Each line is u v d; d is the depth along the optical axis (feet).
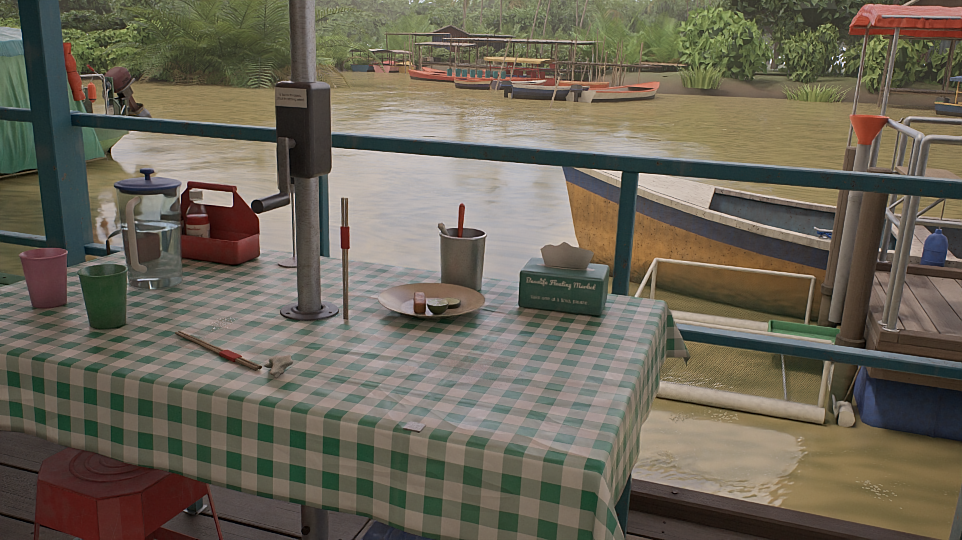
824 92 119.619
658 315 4.866
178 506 4.728
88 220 8.582
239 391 3.580
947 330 12.317
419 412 3.445
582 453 3.146
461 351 4.161
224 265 5.581
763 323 16.548
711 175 6.244
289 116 4.256
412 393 3.631
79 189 8.414
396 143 7.047
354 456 3.374
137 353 3.967
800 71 130.526
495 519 3.199
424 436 3.251
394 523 3.355
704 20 143.108
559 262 4.948
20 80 30.949
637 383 3.896
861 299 12.408
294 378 3.744
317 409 3.434
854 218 14.208
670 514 7.028
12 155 30.702
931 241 15.631
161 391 3.644
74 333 4.201
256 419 3.496
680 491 7.128
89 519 4.415
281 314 4.600
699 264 16.688
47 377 3.853
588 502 3.059
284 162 4.219
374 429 3.318
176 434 3.657
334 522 6.744
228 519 6.742
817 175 5.994
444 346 4.220
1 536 6.392
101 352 3.963
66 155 8.081
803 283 17.347
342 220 4.417
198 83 101.817
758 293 17.939
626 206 6.539
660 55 146.158
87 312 4.261
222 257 5.577
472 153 6.840
